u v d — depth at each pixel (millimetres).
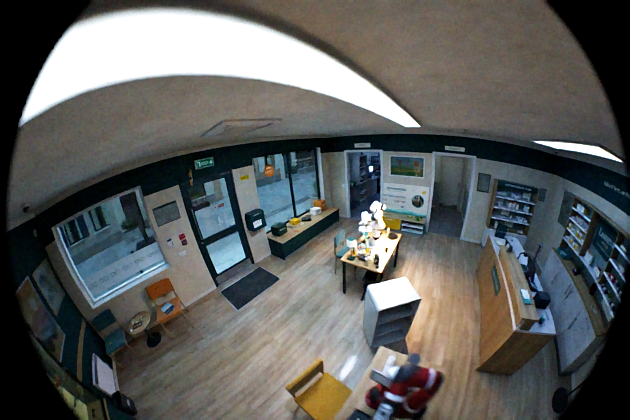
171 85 402
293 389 1005
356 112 1635
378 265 2335
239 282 3334
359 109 1482
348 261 2569
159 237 2192
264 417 1100
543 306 745
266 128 2189
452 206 5682
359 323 2309
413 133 3773
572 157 916
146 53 165
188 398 1096
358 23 281
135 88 291
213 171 2834
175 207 2372
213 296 2938
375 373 719
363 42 378
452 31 220
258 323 2412
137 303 1821
